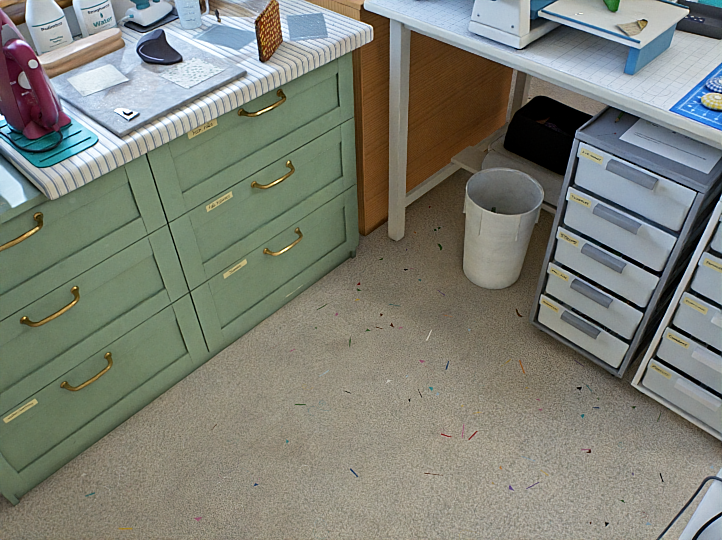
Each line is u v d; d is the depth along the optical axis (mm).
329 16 1730
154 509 1671
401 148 2091
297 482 1717
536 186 2058
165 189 1517
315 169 1907
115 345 1646
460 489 1689
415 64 2116
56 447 1666
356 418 1856
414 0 1754
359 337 2072
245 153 1663
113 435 1835
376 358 2009
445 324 2101
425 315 2131
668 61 1468
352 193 2095
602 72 1435
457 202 2552
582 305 1814
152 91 1436
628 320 1716
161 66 1523
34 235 1327
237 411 1884
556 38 1564
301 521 1639
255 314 2030
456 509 1650
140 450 1798
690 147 1458
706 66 1448
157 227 1556
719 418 1664
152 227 1545
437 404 1882
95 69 1522
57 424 1639
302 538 1607
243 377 1971
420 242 2389
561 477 1703
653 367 1732
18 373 1468
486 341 2045
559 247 1758
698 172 1390
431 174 2555
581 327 1824
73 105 1417
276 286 2053
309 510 1660
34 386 1512
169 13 1756
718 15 1622
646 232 1518
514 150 2435
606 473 1706
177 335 1817
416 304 2168
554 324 1943
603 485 1682
